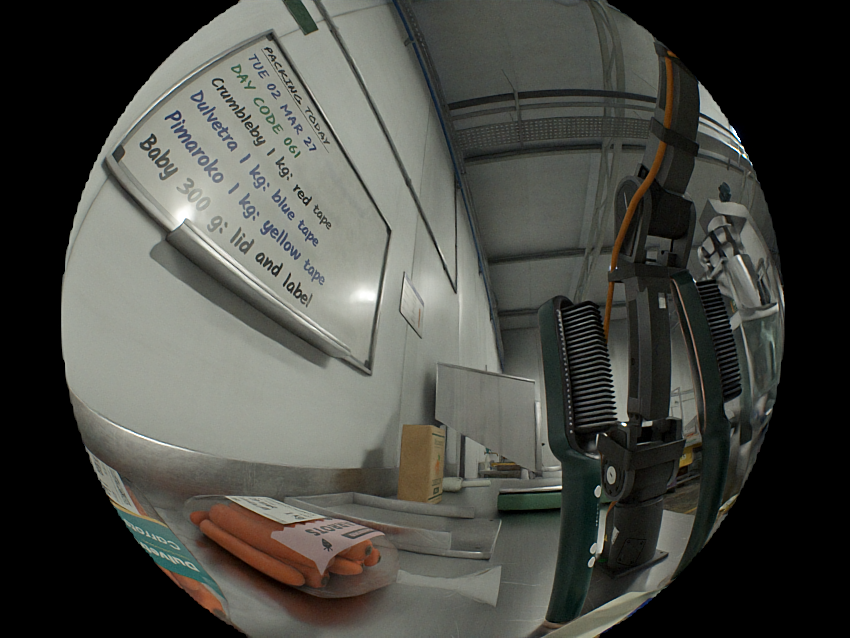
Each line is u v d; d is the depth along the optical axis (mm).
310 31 592
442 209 2329
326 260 743
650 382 232
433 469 782
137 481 183
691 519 208
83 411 120
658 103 150
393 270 1205
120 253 236
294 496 470
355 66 888
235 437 419
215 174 398
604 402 169
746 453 695
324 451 656
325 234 744
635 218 222
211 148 378
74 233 116
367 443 862
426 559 308
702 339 144
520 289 7787
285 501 426
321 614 133
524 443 1184
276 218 564
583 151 3713
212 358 402
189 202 352
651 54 1717
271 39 443
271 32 426
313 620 119
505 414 1272
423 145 1925
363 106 1003
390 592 201
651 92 2437
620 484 219
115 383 218
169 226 312
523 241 6068
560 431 179
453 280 2477
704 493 102
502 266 6939
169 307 328
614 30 1421
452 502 805
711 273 1457
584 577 122
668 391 226
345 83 856
